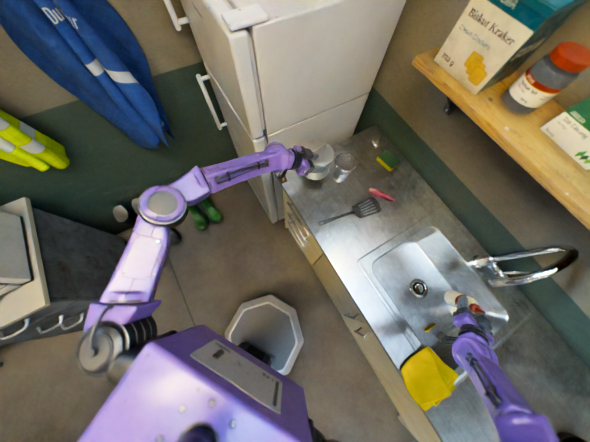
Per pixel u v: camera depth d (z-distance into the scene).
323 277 1.382
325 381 1.474
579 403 0.730
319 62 0.686
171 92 1.069
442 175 0.920
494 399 0.393
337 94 0.860
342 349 1.548
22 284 0.912
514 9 0.410
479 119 0.515
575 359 0.777
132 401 0.332
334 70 0.747
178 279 1.658
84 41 0.674
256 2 0.537
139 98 0.843
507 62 0.462
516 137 0.489
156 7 0.796
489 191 0.782
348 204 0.950
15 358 1.432
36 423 1.323
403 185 0.999
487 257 0.822
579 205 0.434
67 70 0.754
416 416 0.980
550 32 0.456
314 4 0.546
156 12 0.807
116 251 1.541
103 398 1.382
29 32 0.649
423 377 0.715
